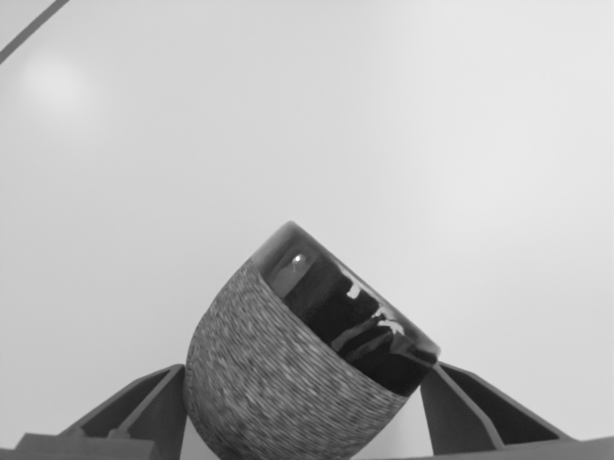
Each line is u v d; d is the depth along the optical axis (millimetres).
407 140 180
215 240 171
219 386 88
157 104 205
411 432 134
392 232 164
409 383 91
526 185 165
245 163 184
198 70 211
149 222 178
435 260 157
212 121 196
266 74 204
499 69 191
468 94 187
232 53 213
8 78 232
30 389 153
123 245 175
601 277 147
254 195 177
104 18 242
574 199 161
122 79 216
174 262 169
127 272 169
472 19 206
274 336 85
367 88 194
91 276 170
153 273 168
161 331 158
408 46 202
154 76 214
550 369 137
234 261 166
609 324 140
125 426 75
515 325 144
